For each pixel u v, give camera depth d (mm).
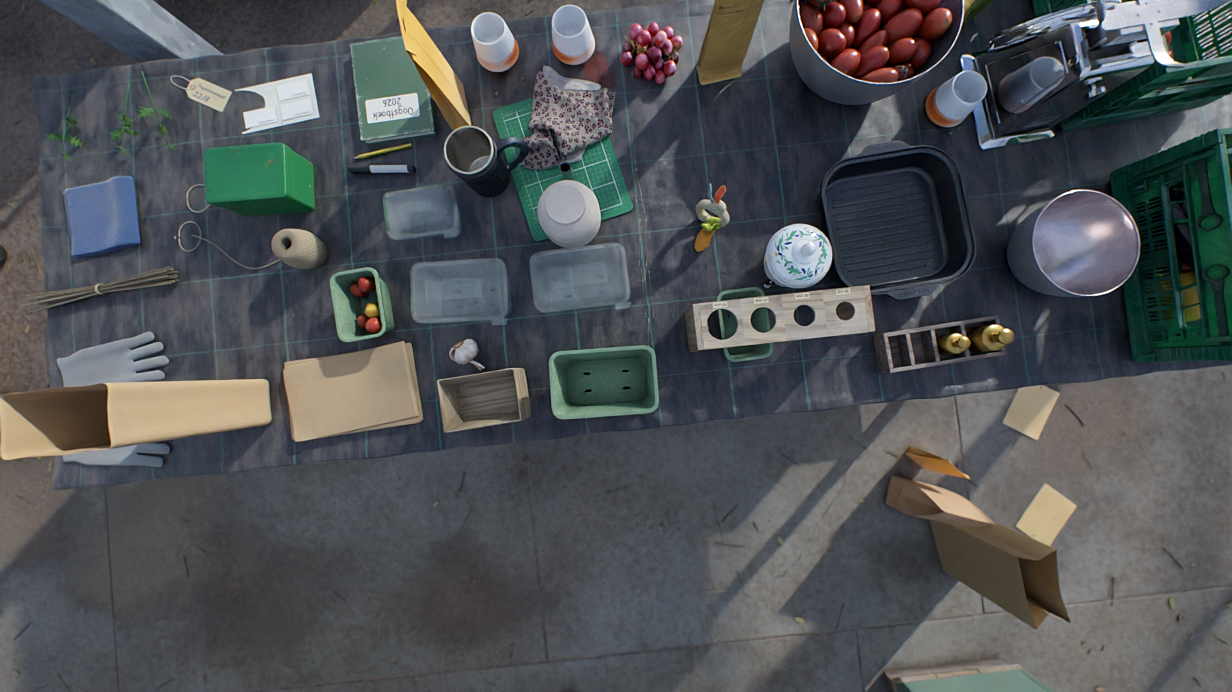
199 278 772
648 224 772
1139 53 599
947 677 1402
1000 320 762
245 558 1520
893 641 1499
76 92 787
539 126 744
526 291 768
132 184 772
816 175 774
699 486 1524
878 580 1508
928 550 1511
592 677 1498
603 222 773
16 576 1521
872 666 1496
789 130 778
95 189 771
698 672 1497
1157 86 656
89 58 1596
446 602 1509
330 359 749
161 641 1509
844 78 660
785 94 780
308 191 761
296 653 1506
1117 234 703
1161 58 557
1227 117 775
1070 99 663
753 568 1511
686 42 785
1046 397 1528
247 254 773
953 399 1535
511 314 766
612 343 763
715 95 781
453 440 757
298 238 704
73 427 591
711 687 1495
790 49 732
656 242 770
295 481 1531
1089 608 1500
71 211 770
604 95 763
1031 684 1336
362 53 771
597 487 1525
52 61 1597
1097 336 760
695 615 1505
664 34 721
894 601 1504
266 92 785
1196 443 1522
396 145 780
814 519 1517
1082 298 763
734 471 1525
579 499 1524
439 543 1519
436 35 785
